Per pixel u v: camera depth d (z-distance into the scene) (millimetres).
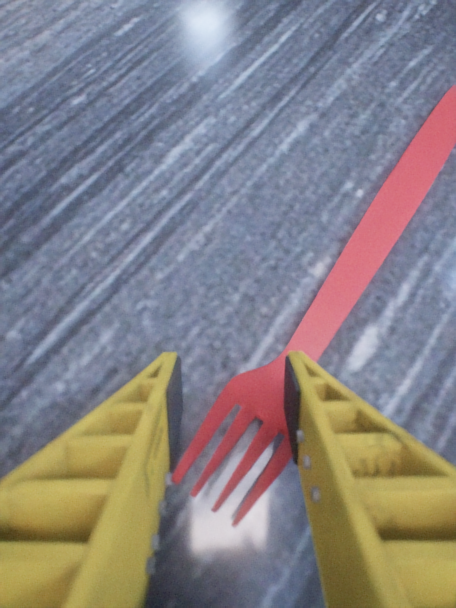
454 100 192
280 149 186
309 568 123
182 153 185
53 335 152
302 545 126
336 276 154
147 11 224
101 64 208
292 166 182
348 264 155
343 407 95
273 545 126
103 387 144
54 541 71
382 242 159
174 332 152
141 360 148
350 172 181
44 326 153
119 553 62
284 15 222
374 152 185
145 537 80
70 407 142
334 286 152
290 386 117
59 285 160
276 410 134
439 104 190
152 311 155
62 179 179
